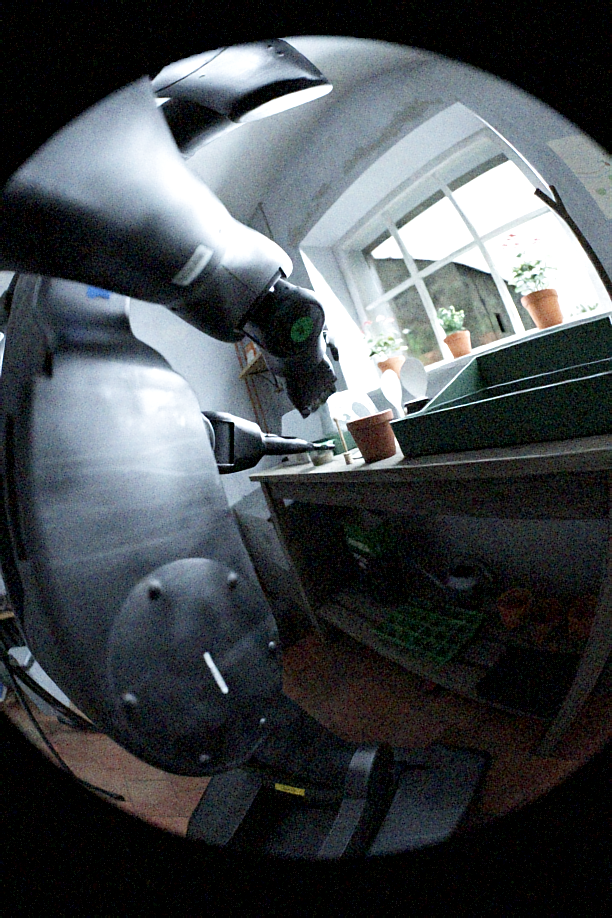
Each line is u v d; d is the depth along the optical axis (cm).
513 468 32.3
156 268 11.0
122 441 12.6
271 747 16.5
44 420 8.6
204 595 14.6
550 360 56.3
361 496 69.3
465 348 96.2
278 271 24.4
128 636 9.4
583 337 46.6
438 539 123.7
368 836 11.1
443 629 78.9
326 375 44.1
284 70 6.2
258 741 12.5
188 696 10.5
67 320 12.7
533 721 42.0
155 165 5.8
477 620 78.7
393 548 109.6
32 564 6.8
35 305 11.1
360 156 83.8
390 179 93.9
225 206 145.6
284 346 29.6
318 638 132.2
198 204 10.0
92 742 47.4
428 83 34.5
